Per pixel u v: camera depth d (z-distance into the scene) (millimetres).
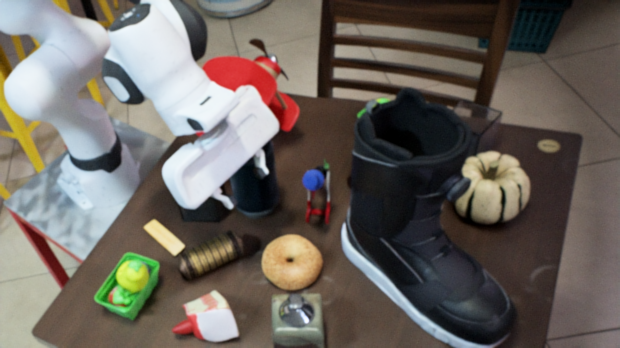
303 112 1227
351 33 2681
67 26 1020
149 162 1345
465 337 766
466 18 1158
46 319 1012
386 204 748
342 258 949
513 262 870
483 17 1133
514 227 911
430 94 1305
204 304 902
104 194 1252
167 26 728
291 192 1077
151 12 719
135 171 1305
